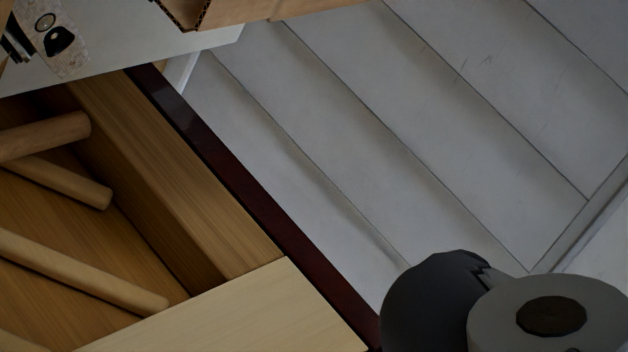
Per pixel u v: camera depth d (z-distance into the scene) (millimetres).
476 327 160
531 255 1971
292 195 2342
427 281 176
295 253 974
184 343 849
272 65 2282
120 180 986
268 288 931
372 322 953
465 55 1956
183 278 961
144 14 945
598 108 1805
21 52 730
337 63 2162
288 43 2236
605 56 1772
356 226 2241
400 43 2046
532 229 1955
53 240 940
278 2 754
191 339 855
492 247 2025
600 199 1843
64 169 982
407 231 2153
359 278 2273
